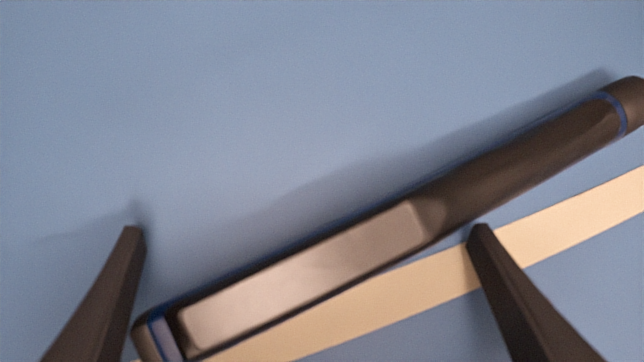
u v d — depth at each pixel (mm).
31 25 126
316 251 101
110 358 83
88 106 125
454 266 127
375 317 124
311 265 101
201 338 96
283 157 127
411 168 130
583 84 137
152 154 125
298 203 126
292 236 125
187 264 122
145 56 128
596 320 129
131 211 122
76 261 120
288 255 101
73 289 119
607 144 122
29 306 117
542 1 140
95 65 126
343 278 101
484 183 111
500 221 130
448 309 126
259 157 127
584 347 84
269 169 127
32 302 117
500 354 126
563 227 131
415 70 133
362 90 131
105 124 124
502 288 103
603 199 133
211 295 97
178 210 123
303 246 102
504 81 135
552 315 91
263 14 132
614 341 129
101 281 92
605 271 131
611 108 119
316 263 101
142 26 128
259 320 98
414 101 132
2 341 115
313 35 132
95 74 126
